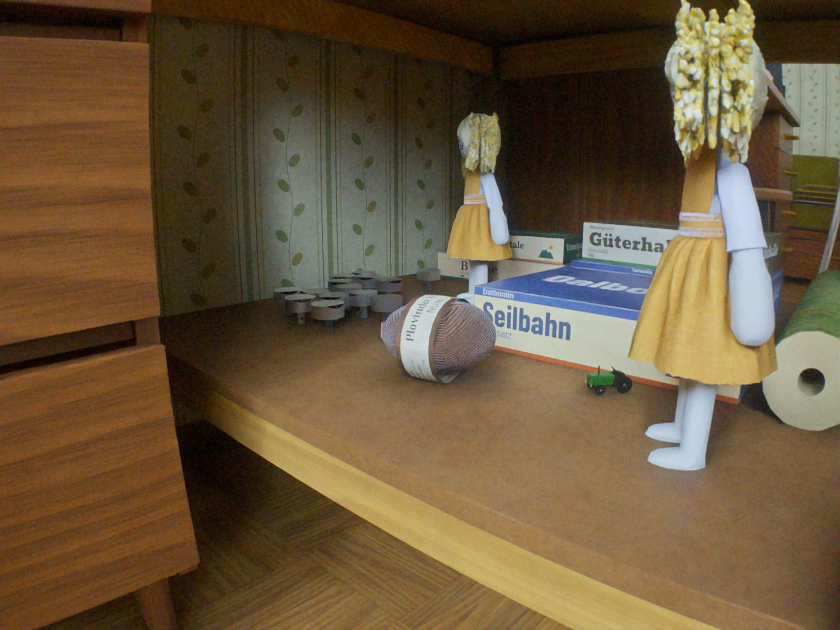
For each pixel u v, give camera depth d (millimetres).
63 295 332
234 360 588
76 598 357
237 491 781
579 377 539
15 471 318
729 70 242
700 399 340
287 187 958
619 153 1178
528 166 1342
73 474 351
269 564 621
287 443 477
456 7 999
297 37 912
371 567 624
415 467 366
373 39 949
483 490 337
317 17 854
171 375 645
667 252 346
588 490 333
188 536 429
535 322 590
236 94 851
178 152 798
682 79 253
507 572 327
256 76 870
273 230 952
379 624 531
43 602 336
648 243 787
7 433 312
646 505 313
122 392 374
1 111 280
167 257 816
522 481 347
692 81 260
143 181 362
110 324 361
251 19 769
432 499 348
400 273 1203
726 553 260
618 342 530
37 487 331
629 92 1132
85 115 322
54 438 338
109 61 325
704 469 351
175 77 768
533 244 988
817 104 3008
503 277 1034
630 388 494
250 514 724
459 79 1240
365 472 391
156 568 409
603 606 282
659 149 1114
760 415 433
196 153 820
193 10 698
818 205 2476
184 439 877
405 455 383
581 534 288
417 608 556
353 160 1056
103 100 328
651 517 300
